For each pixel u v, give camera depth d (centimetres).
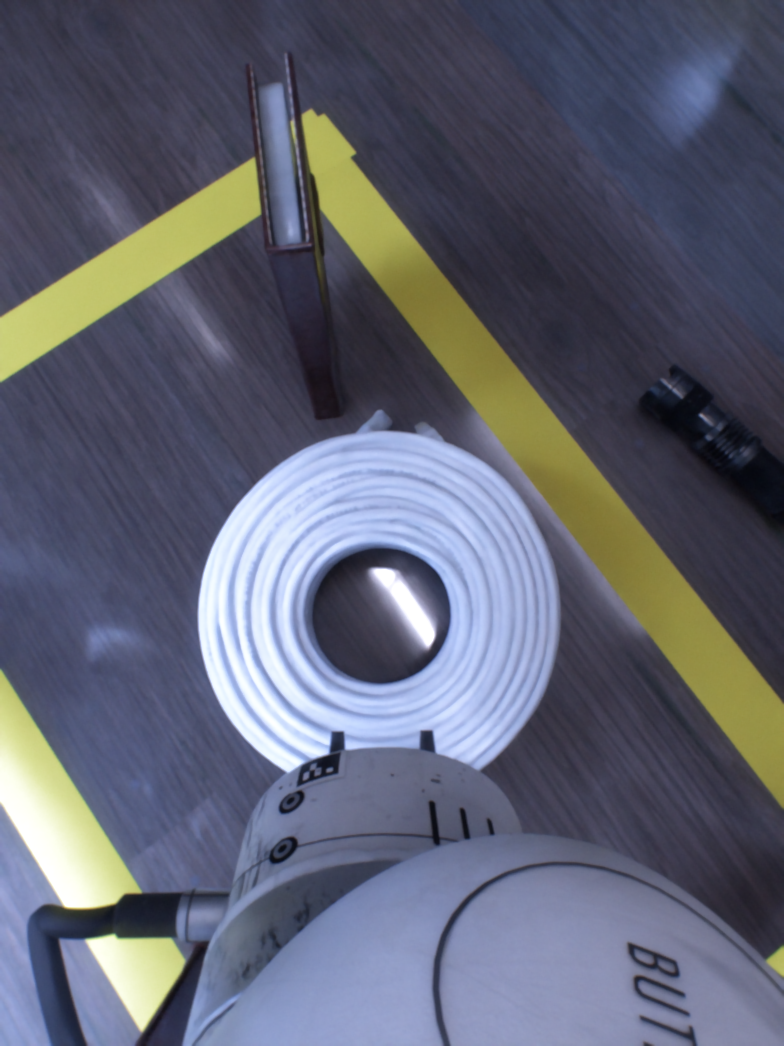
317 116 41.2
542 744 34.4
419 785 16.6
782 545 36.2
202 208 40.0
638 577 35.9
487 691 29.3
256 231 39.8
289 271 23.2
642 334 38.5
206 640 30.4
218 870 33.4
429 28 42.3
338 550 31.3
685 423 35.4
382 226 39.8
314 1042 5.2
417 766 17.3
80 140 41.0
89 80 41.7
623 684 35.0
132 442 37.5
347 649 35.4
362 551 36.3
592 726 34.6
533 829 33.7
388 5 42.6
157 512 36.7
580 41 36.3
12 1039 32.1
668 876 33.3
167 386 38.1
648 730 34.5
